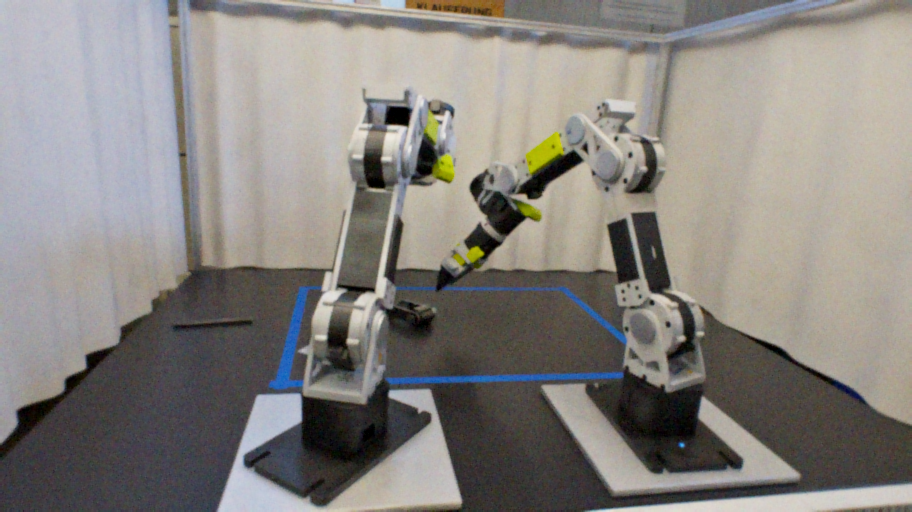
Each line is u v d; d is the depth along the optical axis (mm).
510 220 1001
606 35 1412
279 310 1137
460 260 997
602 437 719
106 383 801
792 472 669
